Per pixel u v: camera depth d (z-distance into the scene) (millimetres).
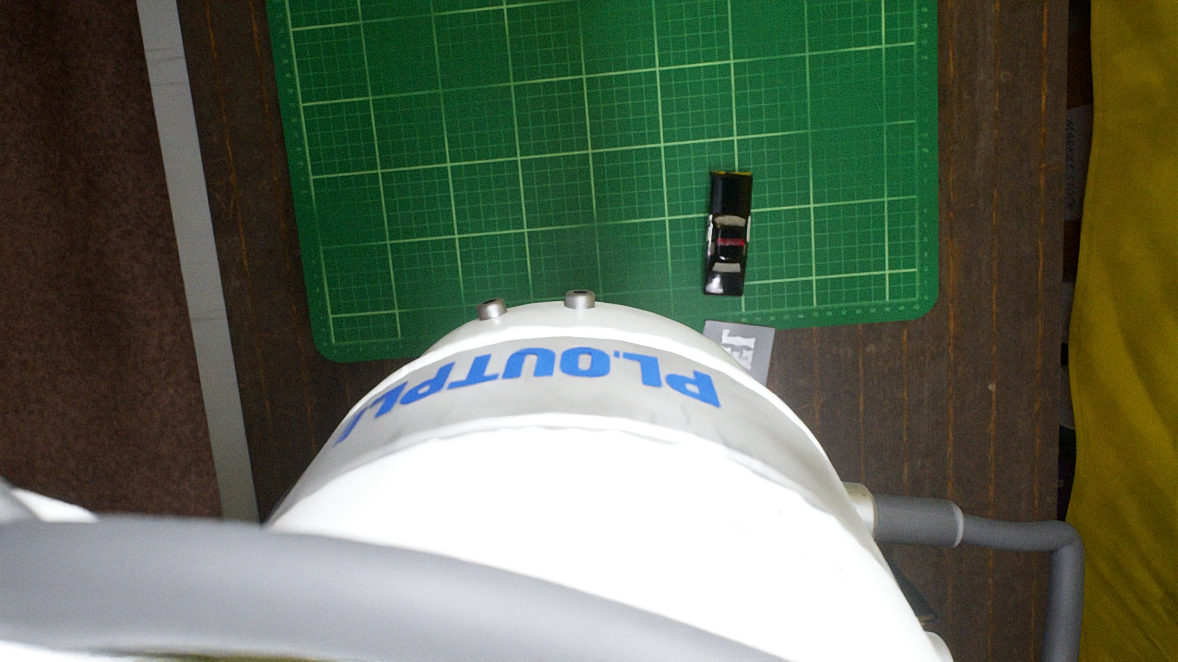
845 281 466
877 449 486
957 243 461
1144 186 401
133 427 1271
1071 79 781
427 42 456
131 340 1245
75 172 1203
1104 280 434
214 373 506
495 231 473
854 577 51
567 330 78
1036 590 495
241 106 472
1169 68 381
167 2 467
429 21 454
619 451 54
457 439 57
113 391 1262
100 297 1236
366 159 470
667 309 475
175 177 485
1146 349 400
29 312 1247
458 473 52
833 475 75
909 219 457
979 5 438
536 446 54
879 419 482
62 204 1213
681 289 473
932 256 460
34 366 1263
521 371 67
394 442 61
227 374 506
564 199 467
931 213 456
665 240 468
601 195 466
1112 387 431
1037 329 467
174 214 489
